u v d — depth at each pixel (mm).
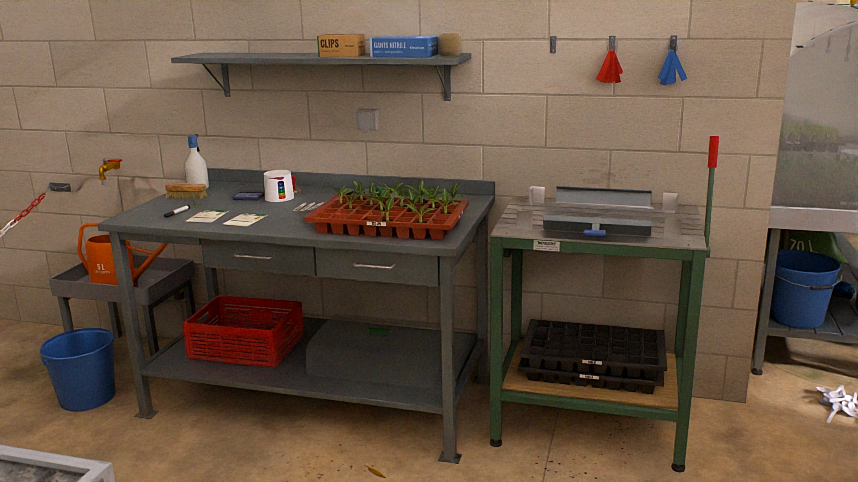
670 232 2517
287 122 3273
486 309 3226
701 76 2773
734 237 2926
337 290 3477
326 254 2659
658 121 2864
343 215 2683
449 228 2537
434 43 2886
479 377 3326
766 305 3240
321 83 3174
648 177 2940
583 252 2537
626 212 2800
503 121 3021
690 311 2504
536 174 3054
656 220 2700
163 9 3258
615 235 2565
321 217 2705
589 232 2506
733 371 3099
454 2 2923
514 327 3193
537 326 3034
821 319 3255
